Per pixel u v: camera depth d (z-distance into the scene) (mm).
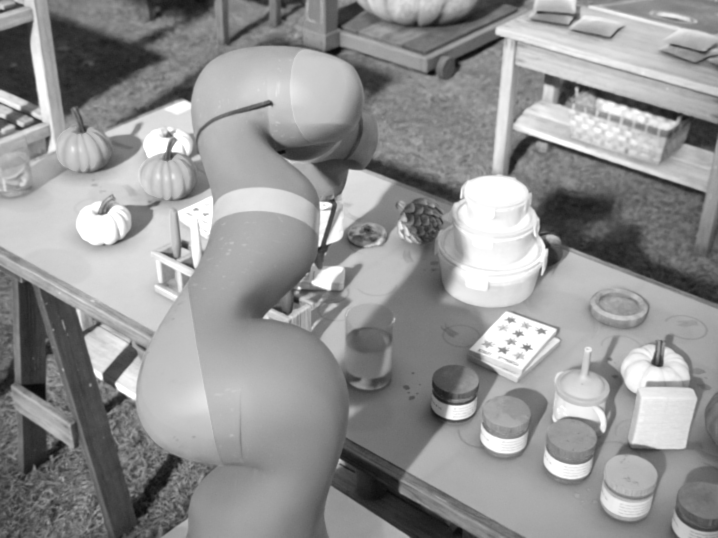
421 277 2104
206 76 1431
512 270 1972
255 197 1314
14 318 2349
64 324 2285
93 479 2430
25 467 2657
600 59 3530
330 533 1572
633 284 2096
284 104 1397
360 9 5228
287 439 1207
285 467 1236
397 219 2293
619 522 1564
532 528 1551
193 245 1949
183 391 1198
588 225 3758
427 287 2074
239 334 1222
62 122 2753
